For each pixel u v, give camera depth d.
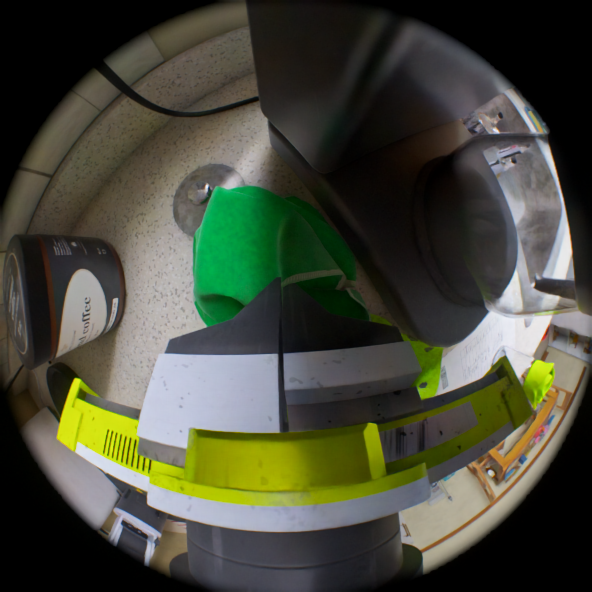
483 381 0.057
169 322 0.178
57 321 0.080
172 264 0.170
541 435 0.640
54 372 0.166
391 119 0.070
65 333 0.090
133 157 0.149
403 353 0.055
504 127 0.227
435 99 0.055
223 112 0.149
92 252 0.124
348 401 0.056
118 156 0.135
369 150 0.109
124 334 0.177
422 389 0.185
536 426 0.651
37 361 0.060
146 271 0.170
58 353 0.087
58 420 0.183
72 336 0.100
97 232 0.159
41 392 0.187
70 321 0.095
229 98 0.146
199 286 0.140
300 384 0.051
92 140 0.087
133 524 0.117
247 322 0.074
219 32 0.066
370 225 0.132
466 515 0.709
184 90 0.116
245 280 0.153
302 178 0.147
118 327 0.176
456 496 1.038
